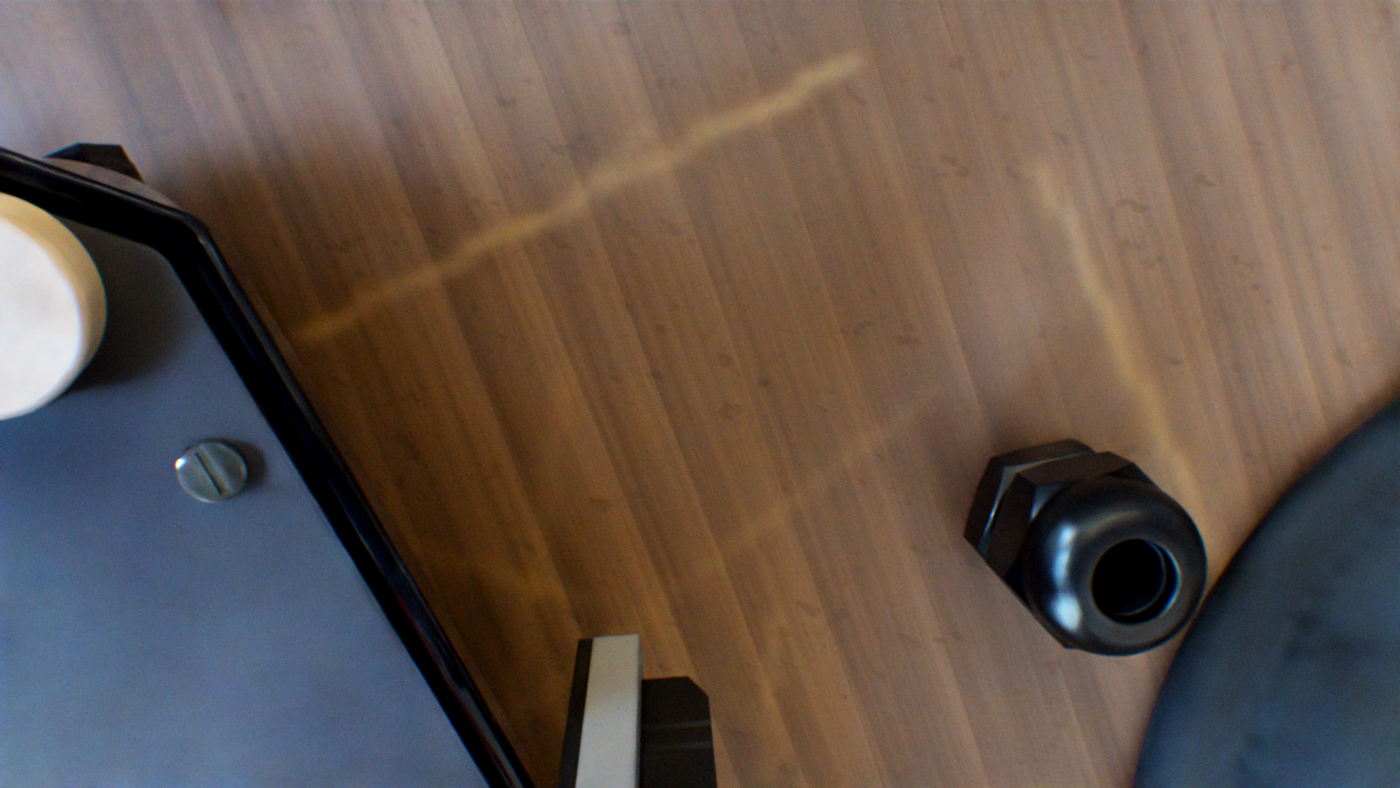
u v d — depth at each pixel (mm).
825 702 164
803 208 155
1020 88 155
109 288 86
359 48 150
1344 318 161
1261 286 160
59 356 83
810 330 158
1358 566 156
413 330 155
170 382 90
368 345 155
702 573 161
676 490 159
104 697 99
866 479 161
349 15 149
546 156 153
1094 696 166
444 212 153
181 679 100
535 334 156
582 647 126
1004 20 154
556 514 159
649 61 152
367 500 96
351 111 151
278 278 153
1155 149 157
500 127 152
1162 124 156
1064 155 156
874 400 159
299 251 153
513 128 152
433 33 150
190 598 97
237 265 91
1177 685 162
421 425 156
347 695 103
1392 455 157
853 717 165
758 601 162
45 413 89
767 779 165
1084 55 155
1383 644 152
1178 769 161
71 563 94
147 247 86
